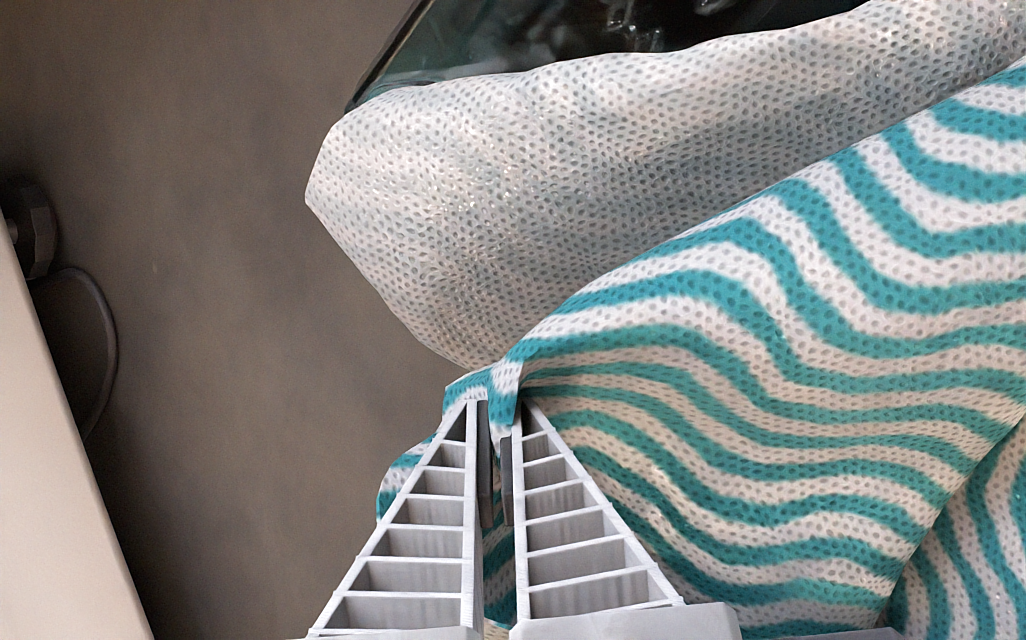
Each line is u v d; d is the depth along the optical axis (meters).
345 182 0.318
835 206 0.257
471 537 0.234
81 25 0.510
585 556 0.230
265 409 0.474
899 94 0.276
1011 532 0.299
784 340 0.262
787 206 0.260
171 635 0.536
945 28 0.267
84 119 0.518
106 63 0.503
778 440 0.283
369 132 0.311
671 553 0.304
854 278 0.257
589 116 0.288
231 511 0.496
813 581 0.300
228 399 0.486
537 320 0.329
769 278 0.259
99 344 0.536
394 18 0.404
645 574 0.222
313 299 0.448
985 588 0.306
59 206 0.539
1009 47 0.267
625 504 0.298
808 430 0.278
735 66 0.275
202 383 0.495
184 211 0.485
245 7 0.447
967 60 0.270
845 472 0.287
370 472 0.443
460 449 0.265
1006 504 0.298
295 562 0.477
